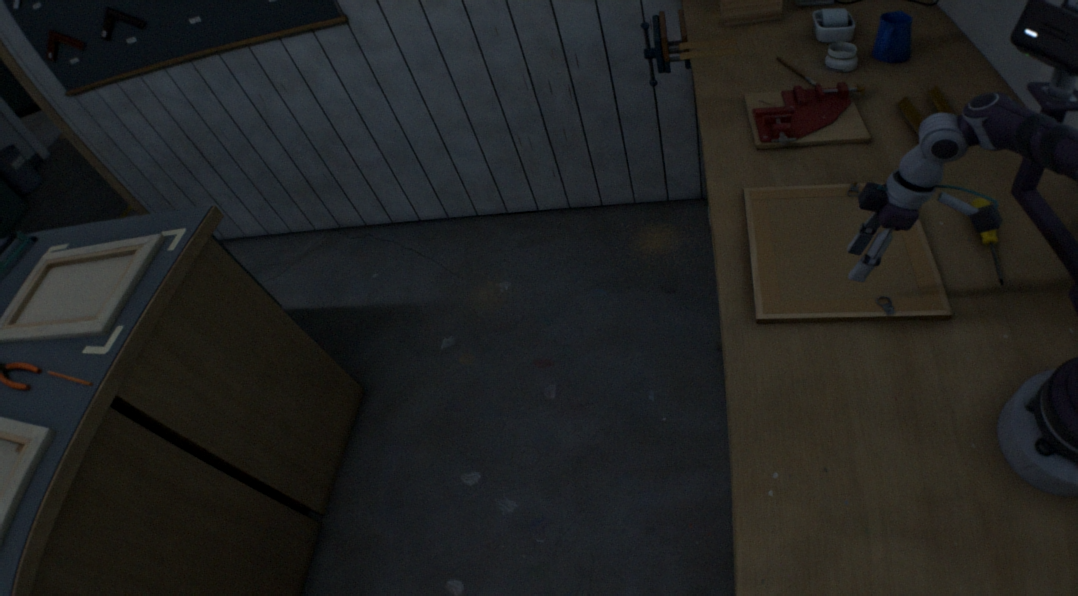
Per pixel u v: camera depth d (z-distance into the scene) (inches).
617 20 67.44
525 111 79.99
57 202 141.85
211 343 53.71
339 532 66.33
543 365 76.22
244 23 70.50
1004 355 27.96
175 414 48.78
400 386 78.68
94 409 39.82
